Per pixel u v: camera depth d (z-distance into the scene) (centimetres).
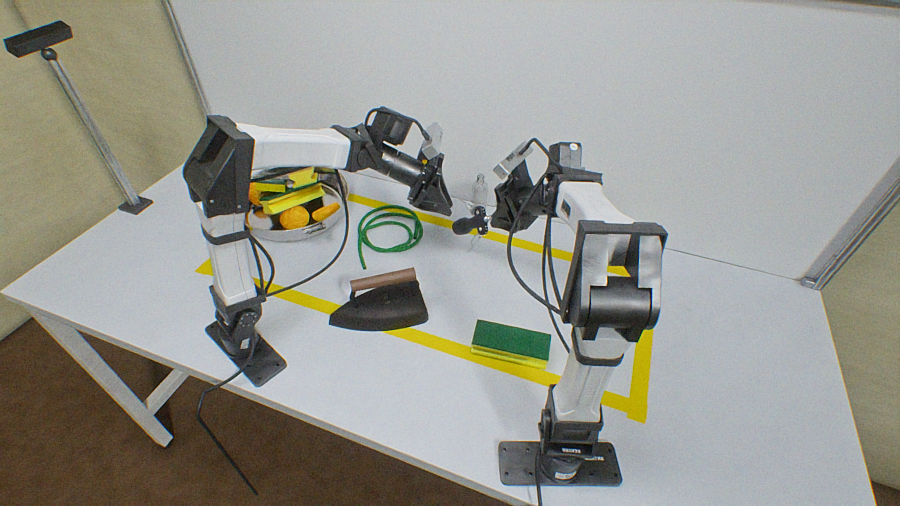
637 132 100.8
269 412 171.2
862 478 77.7
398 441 81.0
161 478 154.1
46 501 148.6
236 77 131.5
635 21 87.2
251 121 140.8
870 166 89.0
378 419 83.8
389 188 133.9
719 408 86.3
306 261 112.2
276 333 97.0
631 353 94.7
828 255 103.5
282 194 116.7
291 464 157.9
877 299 114.7
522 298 104.8
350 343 95.5
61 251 113.5
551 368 91.9
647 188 108.5
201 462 158.0
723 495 75.4
